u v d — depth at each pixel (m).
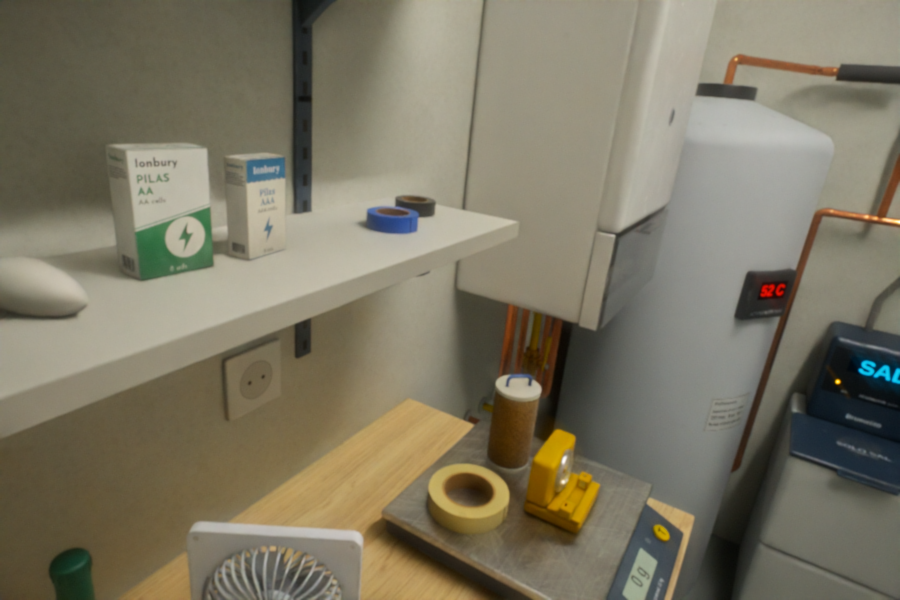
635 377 1.463
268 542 0.488
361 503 0.792
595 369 1.547
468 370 1.290
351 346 0.879
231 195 0.501
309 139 0.684
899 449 1.492
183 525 0.681
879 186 1.569
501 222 0.765
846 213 1.570
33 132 0.446
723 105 1.335
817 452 1.440
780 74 1.618
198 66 0.548
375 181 0.824
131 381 0.338
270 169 0.512
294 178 0.686
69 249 0.491
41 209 0.465
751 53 1.641
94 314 0.380
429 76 0.872
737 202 1.260
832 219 1.643
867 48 1.509
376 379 0.965
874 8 1.482
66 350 0.332
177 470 0.652
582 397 1.605
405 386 1.058
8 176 0.440
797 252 1.371
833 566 1.457
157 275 0.452
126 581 0.632
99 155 0.492
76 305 0.366
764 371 1.782
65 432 0.529
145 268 0.443
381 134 0.809
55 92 0.452
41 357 0.322
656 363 1.426
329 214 0.715
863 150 1.567
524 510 0.742
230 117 0.592
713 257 1.308
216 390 0.670
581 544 0.696
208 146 0.579
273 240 0.537
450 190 1.014
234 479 0.735
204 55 0.550
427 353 1.099
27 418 0.293
